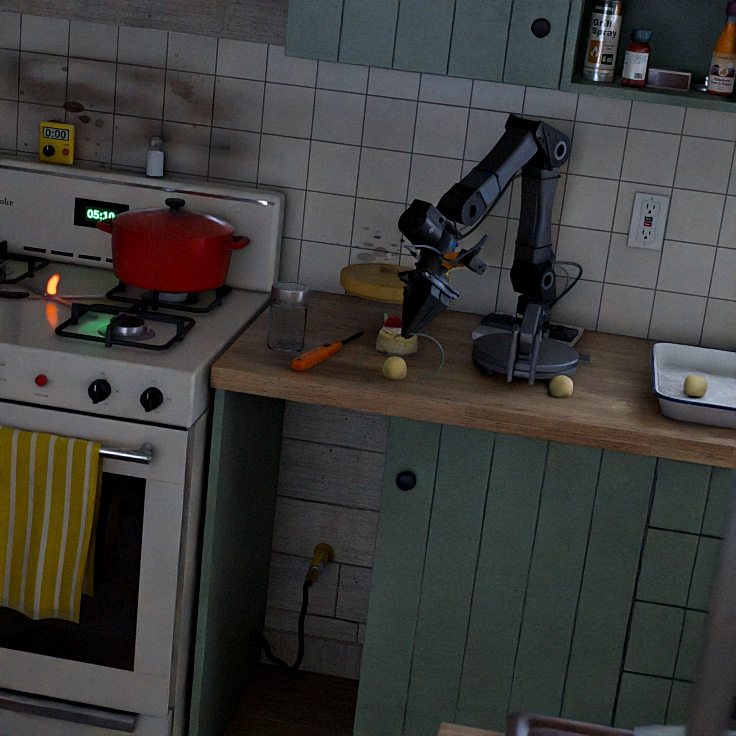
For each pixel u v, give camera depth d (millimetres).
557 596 2682
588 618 2684
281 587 3423
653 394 2744
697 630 2655
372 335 2921
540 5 2668
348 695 3370
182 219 2911
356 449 3297
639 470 2589
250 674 3367
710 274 3047
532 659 2725
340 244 3161
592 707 2732
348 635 3429
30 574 2633
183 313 2918
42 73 3164
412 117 3059
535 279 2949
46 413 2631
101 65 3138
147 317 2737
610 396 2704
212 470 2726
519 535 2661
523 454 2617
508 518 2655
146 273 2877
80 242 3159
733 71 2743
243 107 3112
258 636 3336
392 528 2698
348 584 3392
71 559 2621
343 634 3430
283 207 3111
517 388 2691
